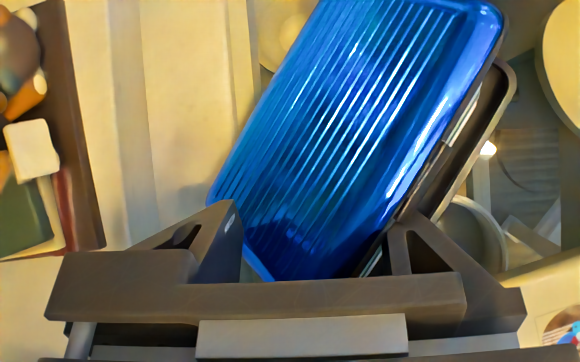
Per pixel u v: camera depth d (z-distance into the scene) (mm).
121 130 172
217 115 194
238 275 144
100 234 170
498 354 77
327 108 145
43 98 162
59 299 95
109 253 102
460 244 416
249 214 157
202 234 122
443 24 123
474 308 109
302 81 157
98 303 93
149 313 91
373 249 130
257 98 205
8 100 154
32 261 180
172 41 192
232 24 196
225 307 90
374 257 169
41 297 182
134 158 182
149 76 195
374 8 143
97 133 170
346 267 130
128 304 93
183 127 196
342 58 147
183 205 200
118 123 170
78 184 167
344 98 141
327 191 136
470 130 179
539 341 167
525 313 106
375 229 128
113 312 92
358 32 145
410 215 130
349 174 132
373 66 136
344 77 144
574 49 155
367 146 130
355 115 136
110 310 92
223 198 169
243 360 86
